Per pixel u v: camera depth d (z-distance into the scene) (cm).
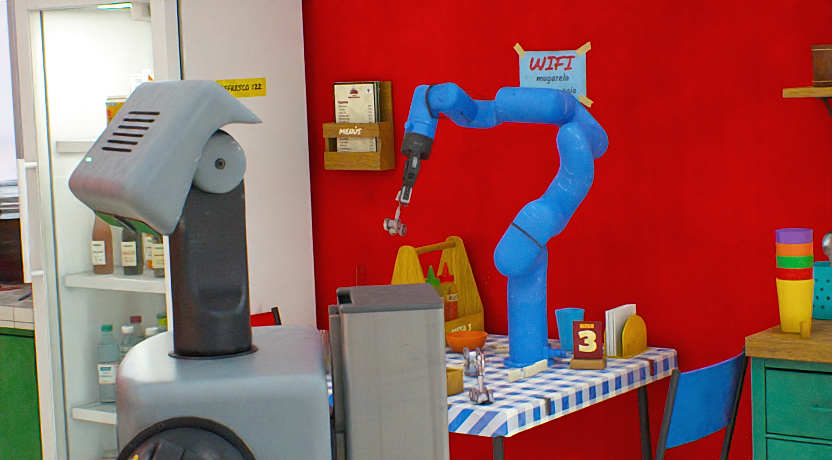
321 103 467.1
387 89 451.3
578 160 377.8
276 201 454.2
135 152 136.9
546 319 391.4
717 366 347.2
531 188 427.6
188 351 144.0
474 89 435.3
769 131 386.4
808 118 380.3
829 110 362.8
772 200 387.6
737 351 397.0
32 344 468.8
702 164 397.6
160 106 140.1
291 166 459.0
